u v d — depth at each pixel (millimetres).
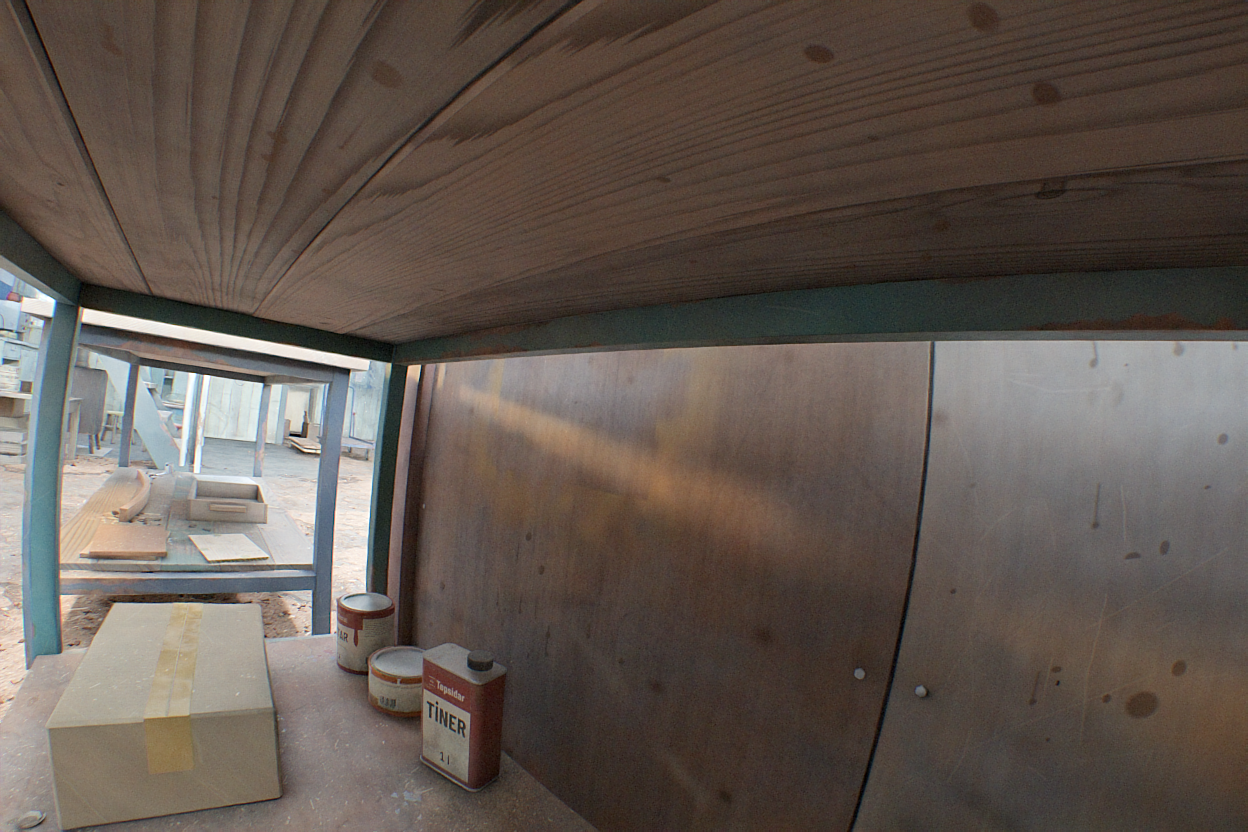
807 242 304
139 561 872
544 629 719
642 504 618
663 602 576
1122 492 282
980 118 153
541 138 224
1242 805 185
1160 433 266
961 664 347
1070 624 294
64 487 1905
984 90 138
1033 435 335
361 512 2977
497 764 578
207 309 721
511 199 295
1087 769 260
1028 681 307
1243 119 103
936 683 358
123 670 410
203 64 155
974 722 329
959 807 318
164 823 344
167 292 616
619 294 485
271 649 777
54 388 541
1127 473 280
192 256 433
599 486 673
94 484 2117
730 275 390
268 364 1046
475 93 190
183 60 150
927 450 414
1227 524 226
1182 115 113
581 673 655
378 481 979
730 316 442
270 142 224
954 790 325
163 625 535
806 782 419
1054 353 328
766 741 457
